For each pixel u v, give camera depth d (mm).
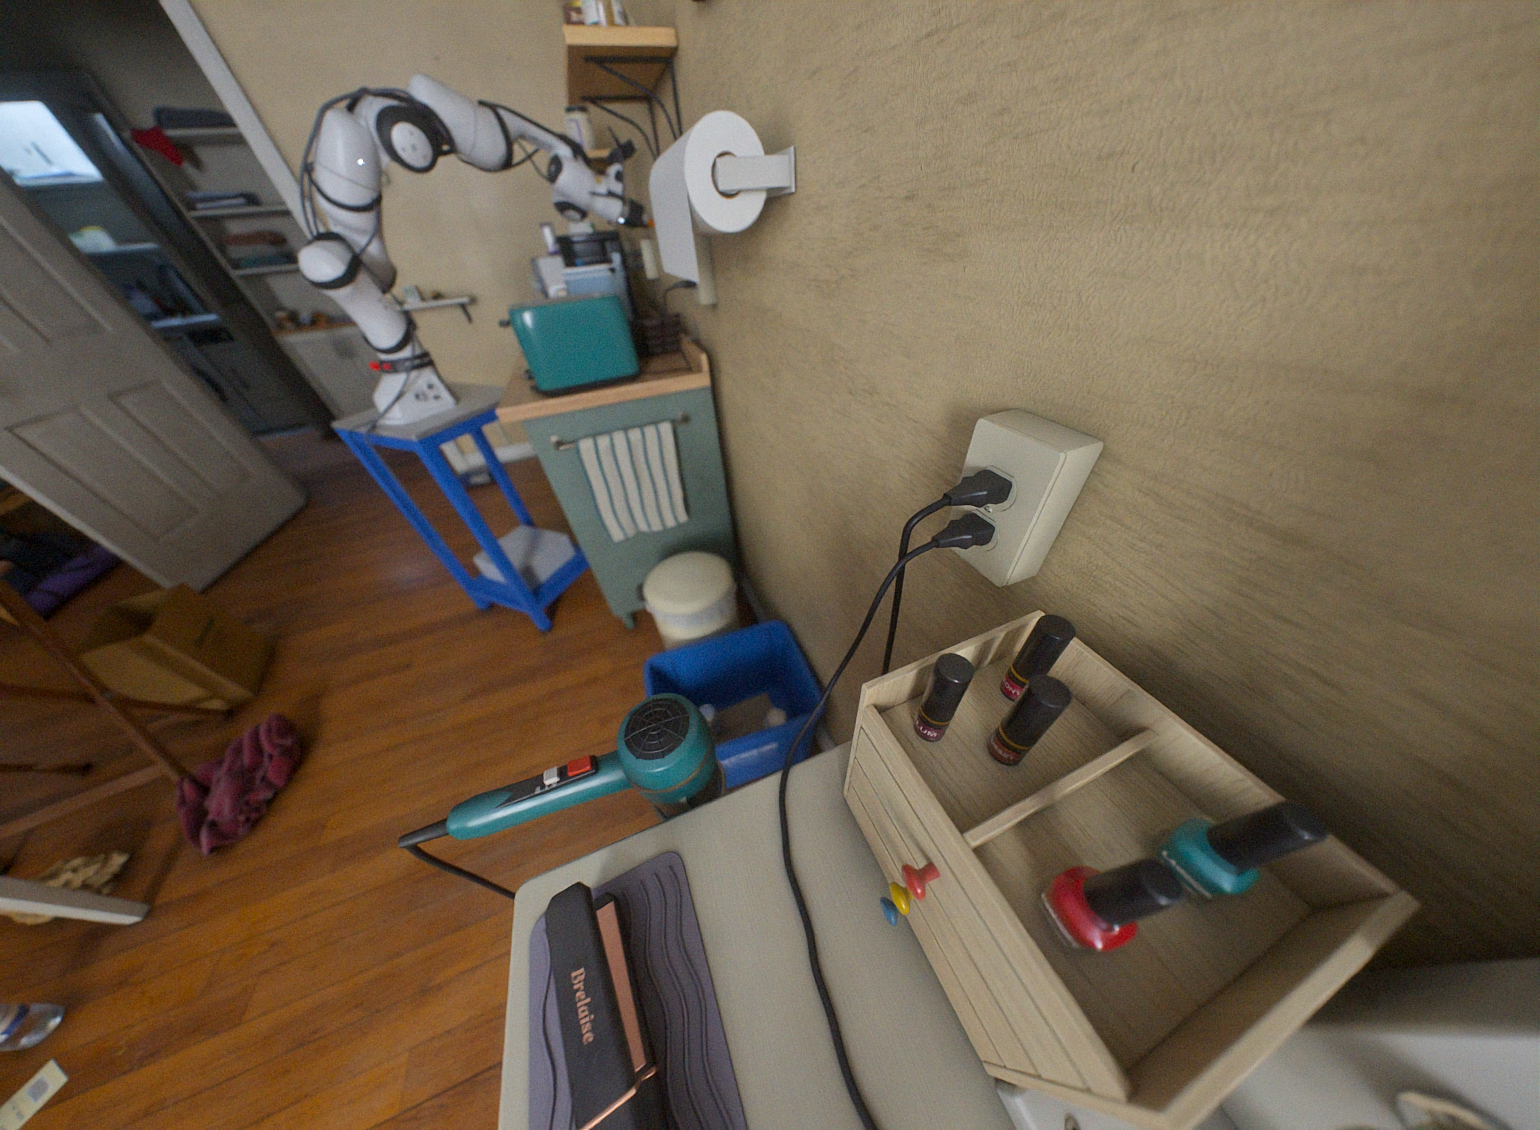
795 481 772
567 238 1422
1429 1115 131
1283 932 175
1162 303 205
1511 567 139
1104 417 245
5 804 1172
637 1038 252
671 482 1153
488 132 945
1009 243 268
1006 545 299
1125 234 211
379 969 850
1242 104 164
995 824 194
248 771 1143
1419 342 143
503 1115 244
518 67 1819
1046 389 273
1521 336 127
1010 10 229
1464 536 146
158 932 920
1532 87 115
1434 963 182
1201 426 205
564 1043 220
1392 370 150
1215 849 171
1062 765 233
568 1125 238
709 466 1230
